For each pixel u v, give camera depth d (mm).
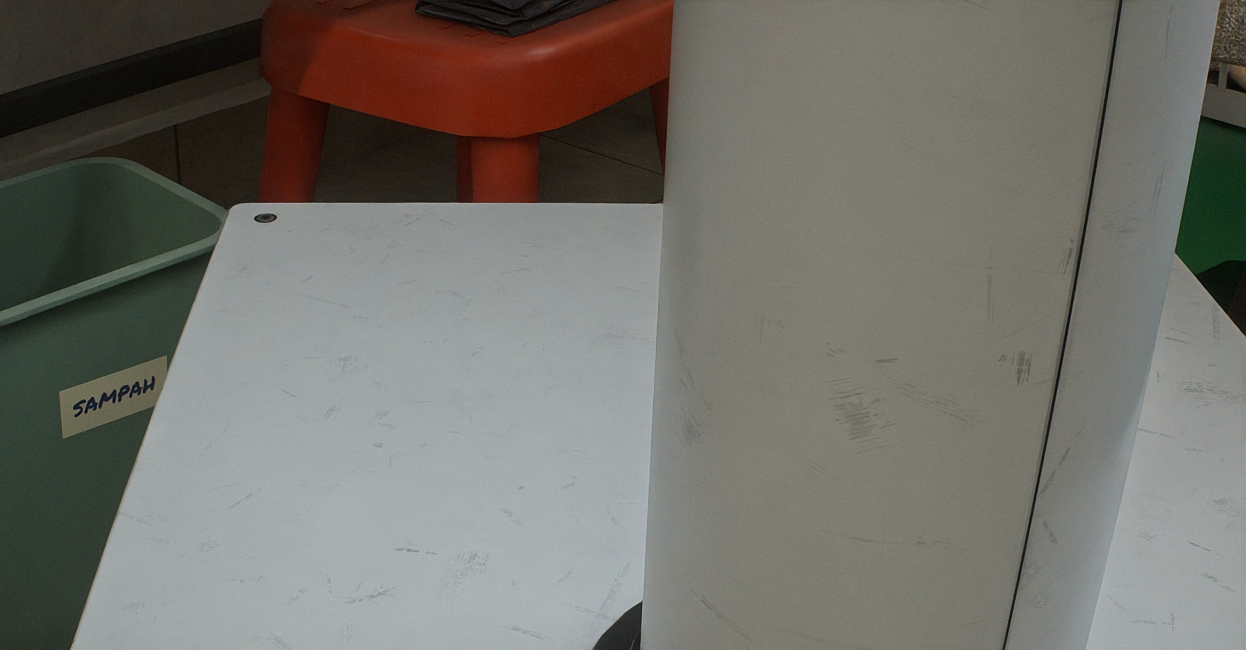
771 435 340
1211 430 601
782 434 338
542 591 496
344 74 1033
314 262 700
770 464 343
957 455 328
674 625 388
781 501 345
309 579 495
